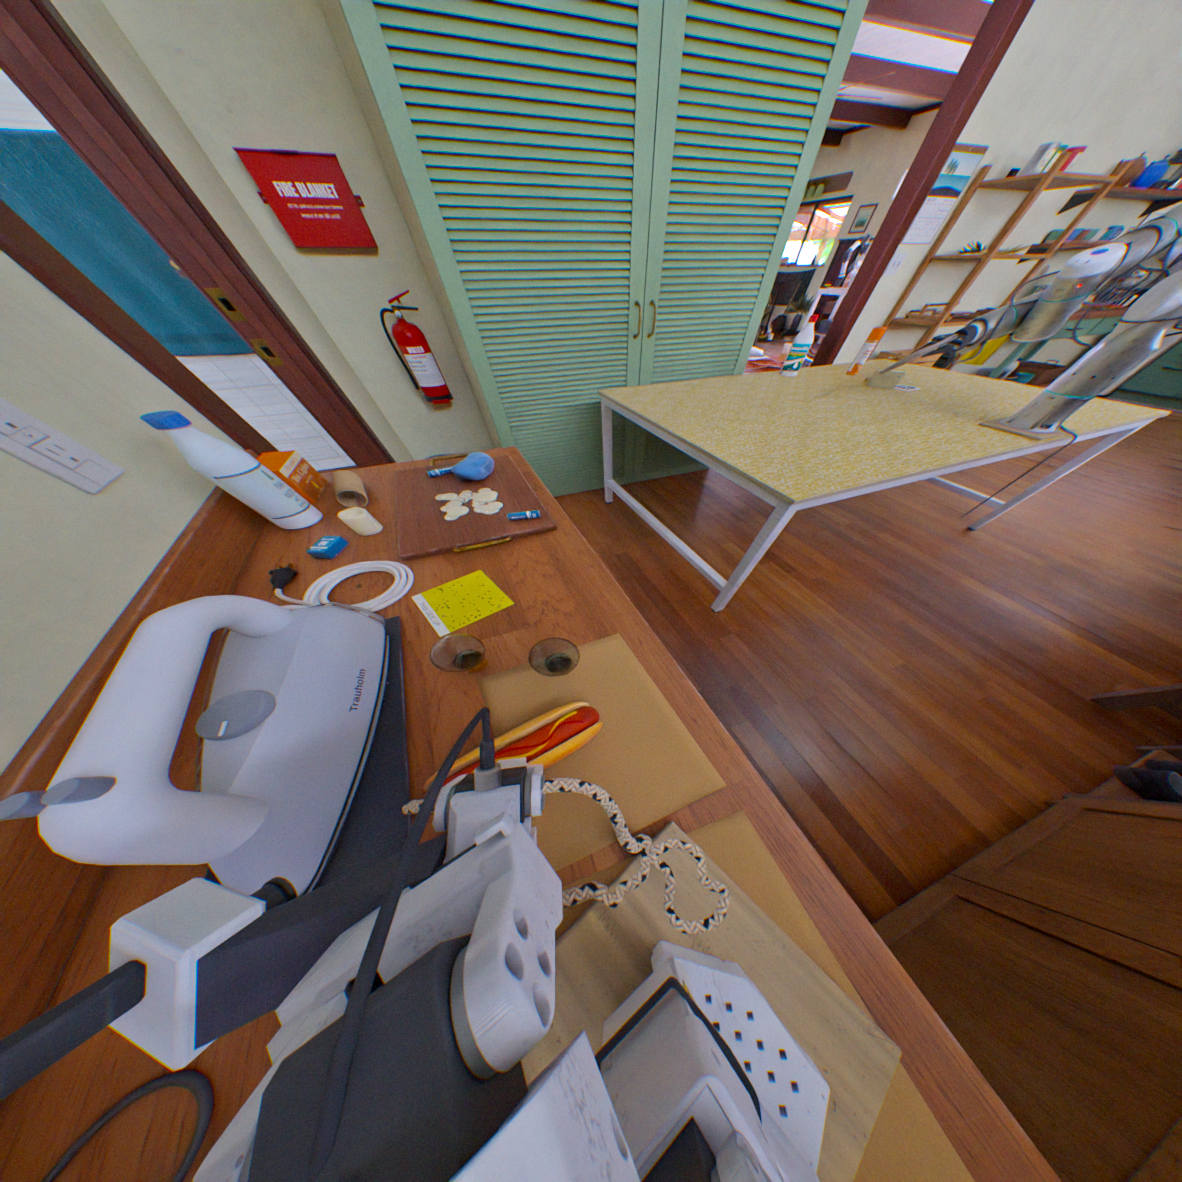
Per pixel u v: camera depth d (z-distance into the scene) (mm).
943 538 1776
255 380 1516
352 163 1126
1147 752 983
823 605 1436
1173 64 1657
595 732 254
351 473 554
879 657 1246
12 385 293
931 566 1614
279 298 1064
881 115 4093
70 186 961
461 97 825
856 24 926
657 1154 90
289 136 1048
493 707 291
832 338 2403
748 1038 154
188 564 356
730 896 198
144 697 161
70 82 618
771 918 196
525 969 61
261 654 243
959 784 943
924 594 1480
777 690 1153
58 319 359
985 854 772
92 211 1004
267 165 1046
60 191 962
